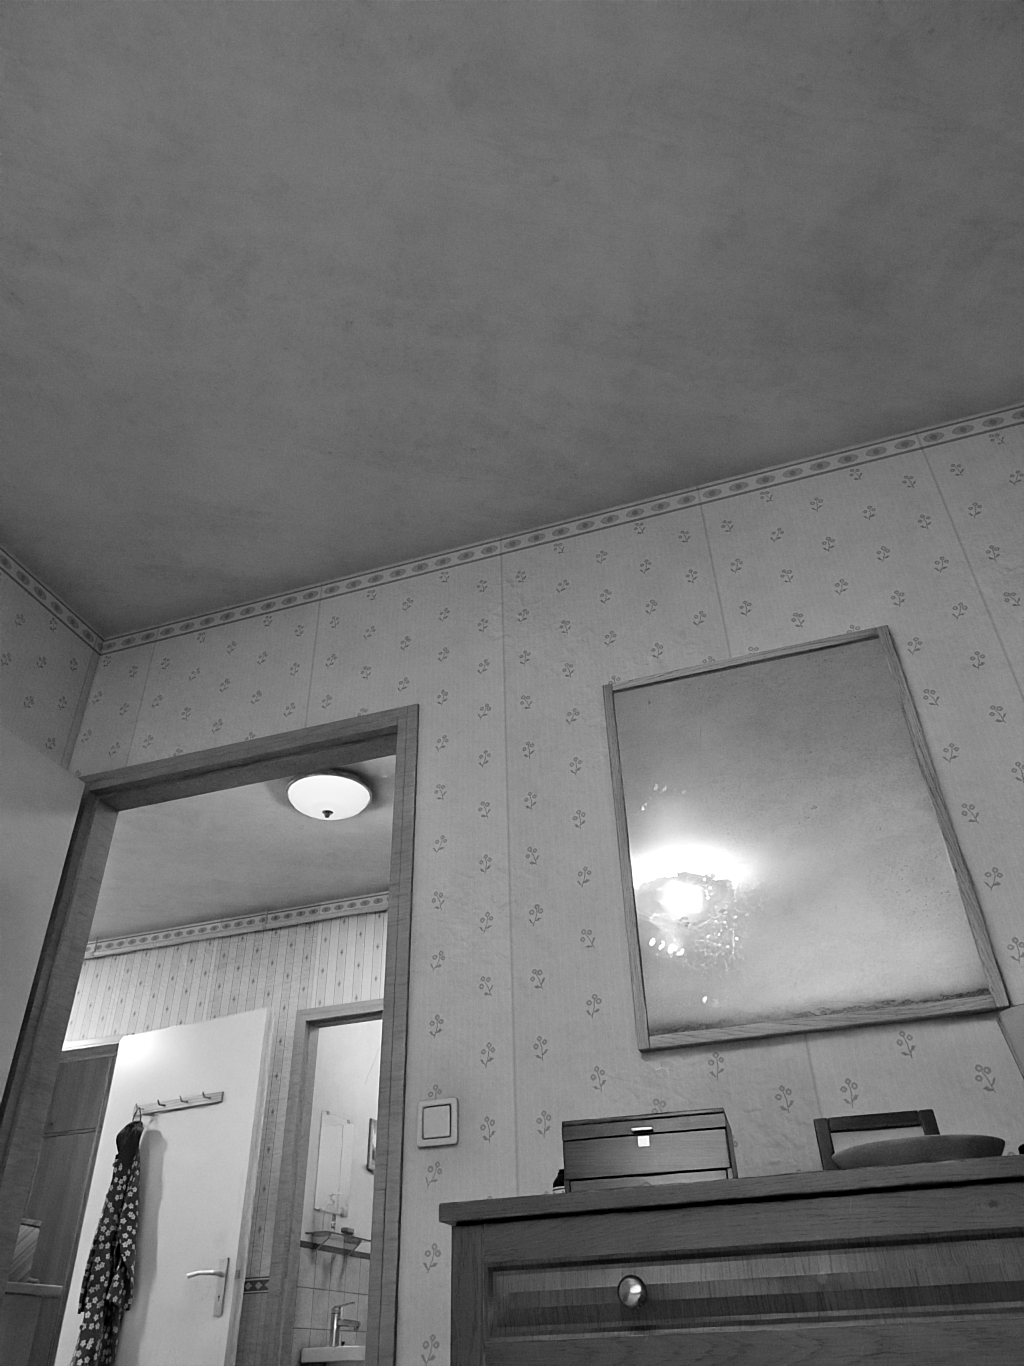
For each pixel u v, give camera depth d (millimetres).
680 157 1784
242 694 2557
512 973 1891
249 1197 3686
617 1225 1169
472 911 1992
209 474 2371
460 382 2174
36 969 2254
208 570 2650
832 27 1618
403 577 2608
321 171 1785
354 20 1588
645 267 1961
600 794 2048
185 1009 4431
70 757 2627
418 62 1642
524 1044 1807
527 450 2341
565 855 1996
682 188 1831
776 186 1834
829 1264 1085
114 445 2289
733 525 2341
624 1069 1725
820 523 2260
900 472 2268
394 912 2035
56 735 2593
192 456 2323
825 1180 1116
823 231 1910
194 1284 3572
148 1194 3865
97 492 2407
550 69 1657
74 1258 5572
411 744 2269
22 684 2511
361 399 2203
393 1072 1844
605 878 1939
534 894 1969
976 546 2091
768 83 1686
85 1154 5912
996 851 1729
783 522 2297
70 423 2233
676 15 1597
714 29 1615
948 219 1898
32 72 1636
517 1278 1178
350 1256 4611
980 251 1955
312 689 2486
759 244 1928
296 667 2548
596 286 1992
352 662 2493
